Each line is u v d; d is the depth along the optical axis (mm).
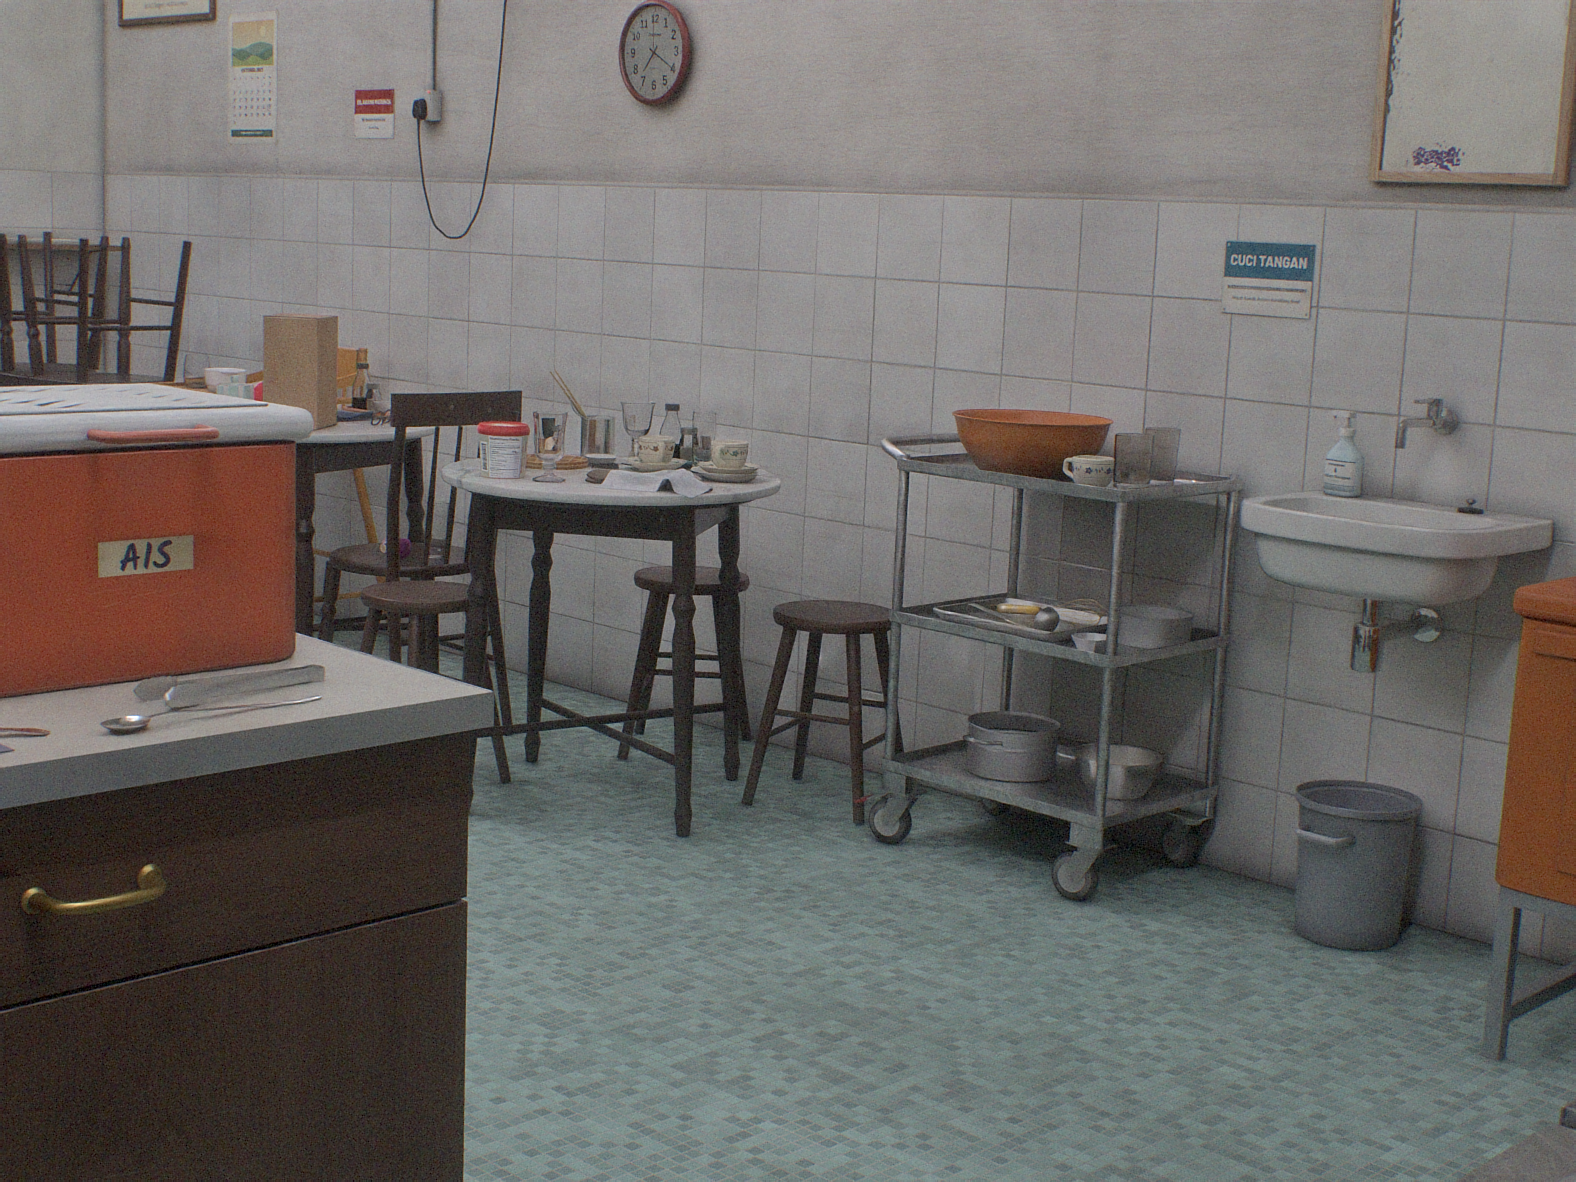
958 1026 3567
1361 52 4130
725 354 5456
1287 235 4276
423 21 6240
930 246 4941
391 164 6415
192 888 1686
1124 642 4359
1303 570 3897
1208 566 4481
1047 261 4707
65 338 7645
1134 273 4546
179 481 1836
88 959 1629
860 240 5093
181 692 1739
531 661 5108
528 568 6110
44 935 1600
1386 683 4210
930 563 5029
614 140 5693
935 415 4976
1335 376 4229
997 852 4586
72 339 7664
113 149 7600
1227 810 4502
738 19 5323
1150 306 4525
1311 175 4232
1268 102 4285
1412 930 4172
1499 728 4048
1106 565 4668
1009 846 4635
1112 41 4538
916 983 3763
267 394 5410
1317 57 4198
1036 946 3987
